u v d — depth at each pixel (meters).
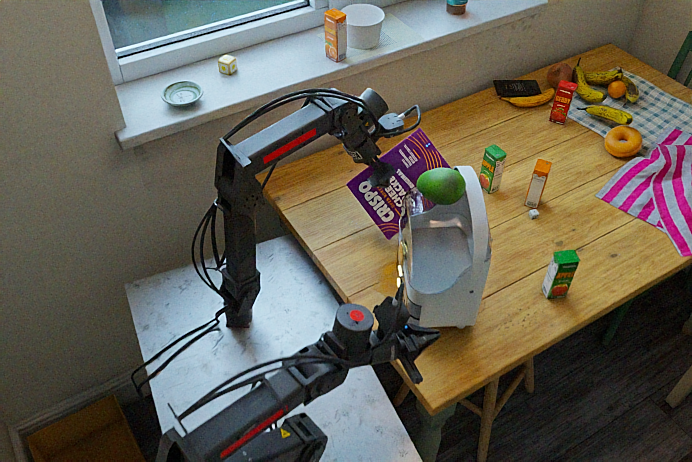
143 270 1.722
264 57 1.625
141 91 1.517
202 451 0.899
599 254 1.492
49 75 1.258
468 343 1.319
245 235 1.269
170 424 1.282
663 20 2.135
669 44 2.149
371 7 1.674
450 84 1.907
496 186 1.623
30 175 1.371
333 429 1.277
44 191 1.413
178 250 1.744
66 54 1.250
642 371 2.128
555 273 1.338
